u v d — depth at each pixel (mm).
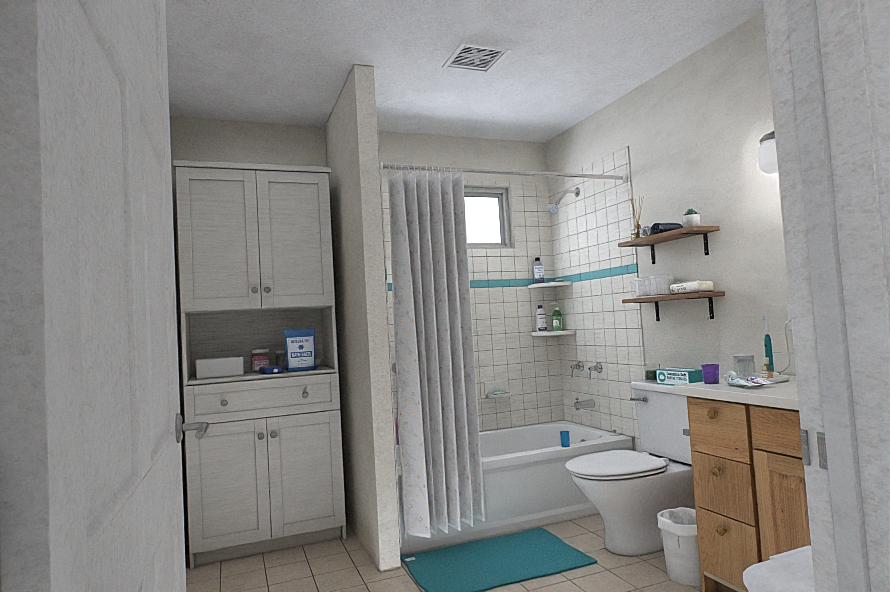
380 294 2732
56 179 519
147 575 864
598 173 3602
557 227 4068
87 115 645
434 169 2920
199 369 2977
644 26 2569
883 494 685
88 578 567
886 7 692
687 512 2518
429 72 2909
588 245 3729
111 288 724
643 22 2533
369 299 2710
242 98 3092
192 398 2845
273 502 2951
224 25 2355
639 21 2522
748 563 2042
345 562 2789
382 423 2693
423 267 2891
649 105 3166
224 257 2951
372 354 2698
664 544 2434
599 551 2742
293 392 3032
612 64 2942
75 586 525
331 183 3447
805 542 1835
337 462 3084
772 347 2506
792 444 1864
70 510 520
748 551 2040
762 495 1977
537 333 3963
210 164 2940
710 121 2777
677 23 2559
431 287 2818
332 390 3100
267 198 3042
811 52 736
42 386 471
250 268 2987
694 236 2898
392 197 2882
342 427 3409
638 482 2599
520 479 3109
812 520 770
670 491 2688
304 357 3142
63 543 497
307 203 3126
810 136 741
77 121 620
